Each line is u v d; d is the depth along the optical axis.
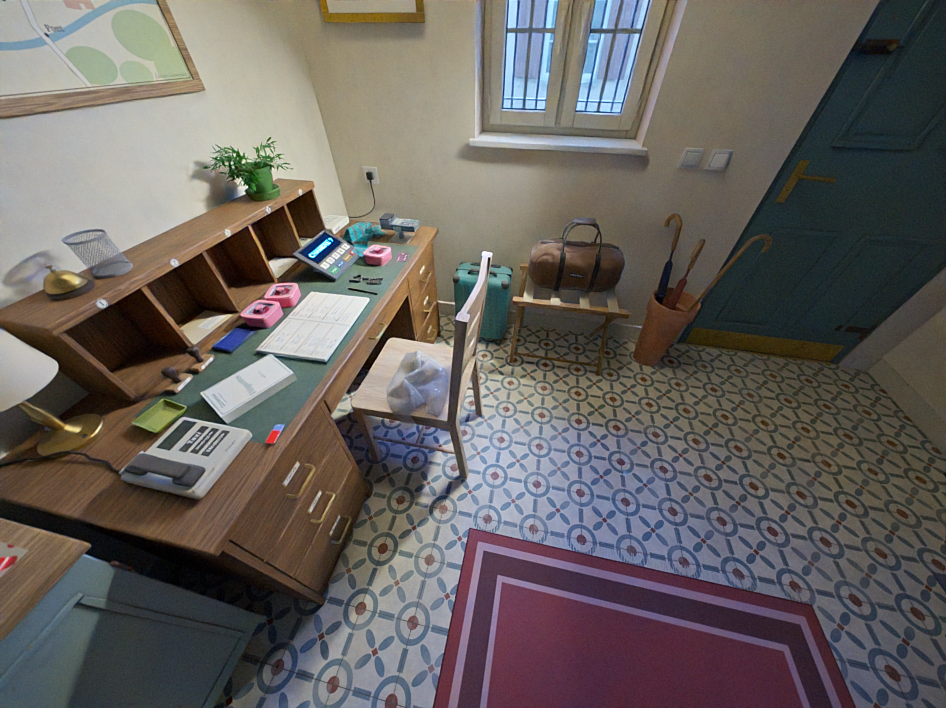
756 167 1.487
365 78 1.556
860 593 1.225
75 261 0.875
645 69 1.457
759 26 1.204
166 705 0.806
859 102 1.288
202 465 0.738
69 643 0.596
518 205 1.813
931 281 1.662
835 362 2.090
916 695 1.034
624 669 1.069
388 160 1.790
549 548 1.322
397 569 1.271
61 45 0.784
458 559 1.297
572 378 1.997
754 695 1.028
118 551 1.078
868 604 1.201
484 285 1.062
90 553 1.003
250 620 1.054
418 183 1.842
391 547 1.326
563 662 1.080
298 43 1.493
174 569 1.267
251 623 1.060
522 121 1.679
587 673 1.061
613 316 1.663
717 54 1.273
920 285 1.690
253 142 1.343
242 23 1.225
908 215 1.503
